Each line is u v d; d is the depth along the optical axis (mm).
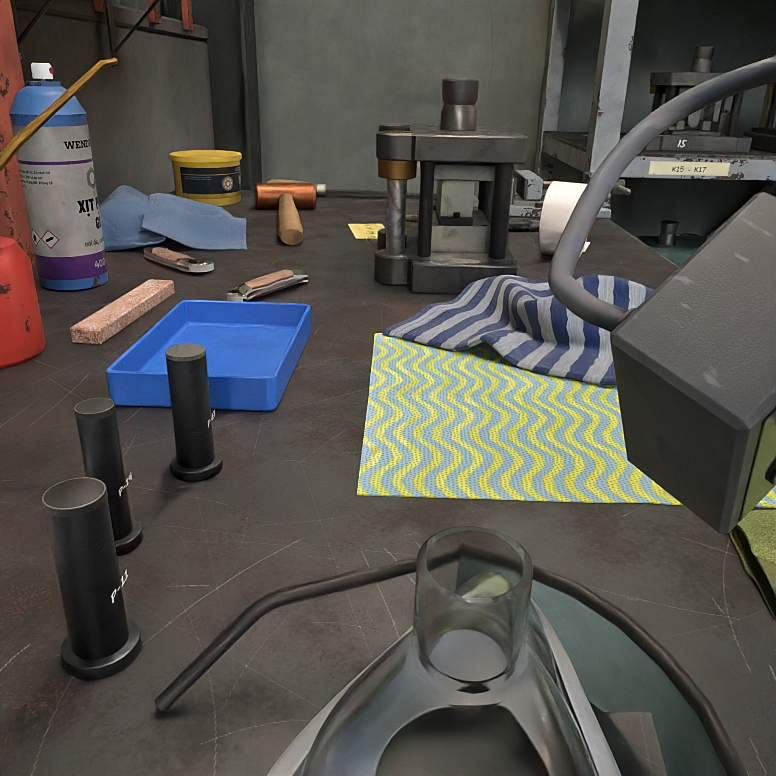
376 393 488
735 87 213
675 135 1473
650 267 840
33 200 666
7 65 756
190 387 363
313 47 1961
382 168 707
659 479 184
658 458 173
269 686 254
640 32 1933
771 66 208
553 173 2083
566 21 1859
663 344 137
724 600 302
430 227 726
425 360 547
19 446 412
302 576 310
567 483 385
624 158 217
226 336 579
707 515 175
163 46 1540
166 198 933
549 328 564
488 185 839
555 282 200
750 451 137
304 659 266
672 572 318
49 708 244
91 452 303
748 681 261
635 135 218
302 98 2013
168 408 462
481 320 621
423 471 393
